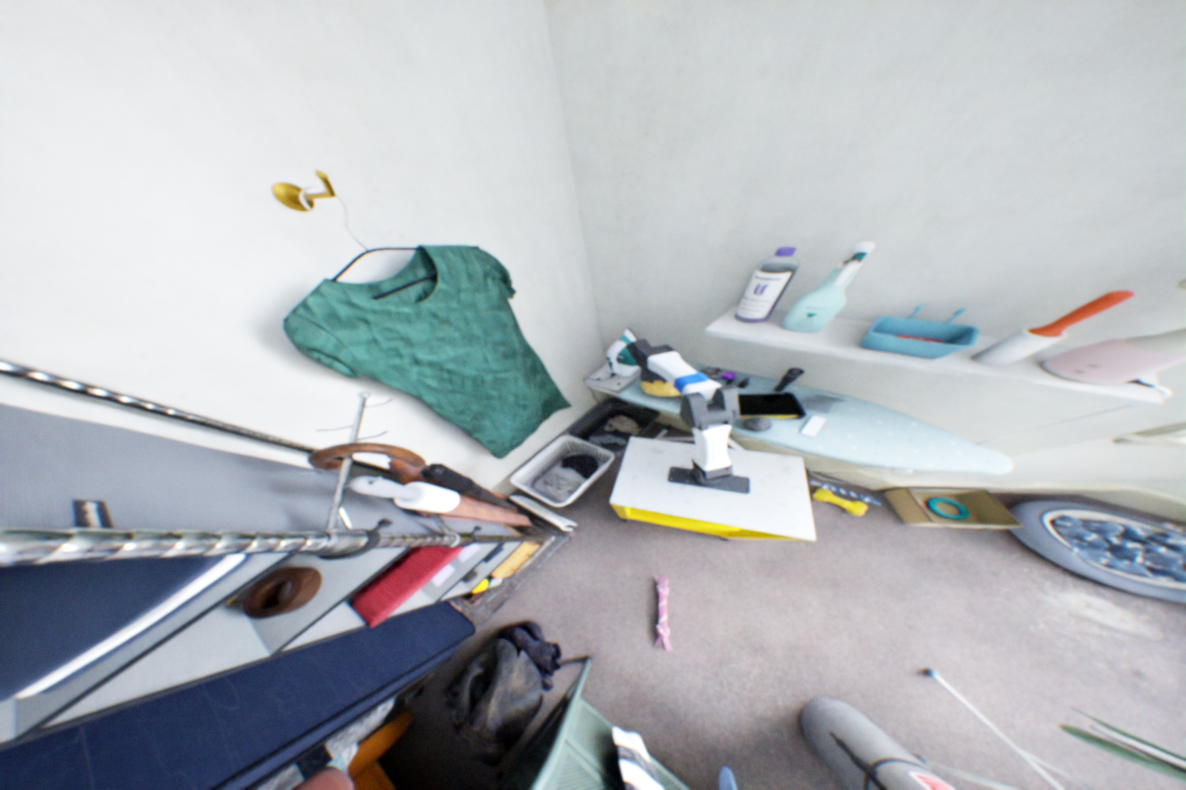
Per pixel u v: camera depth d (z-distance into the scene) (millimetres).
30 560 157
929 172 485
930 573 1182
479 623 1257
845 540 1302
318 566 464
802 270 709
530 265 832
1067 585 1104
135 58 308
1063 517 1164
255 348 516
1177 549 1079
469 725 870
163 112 335
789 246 675
